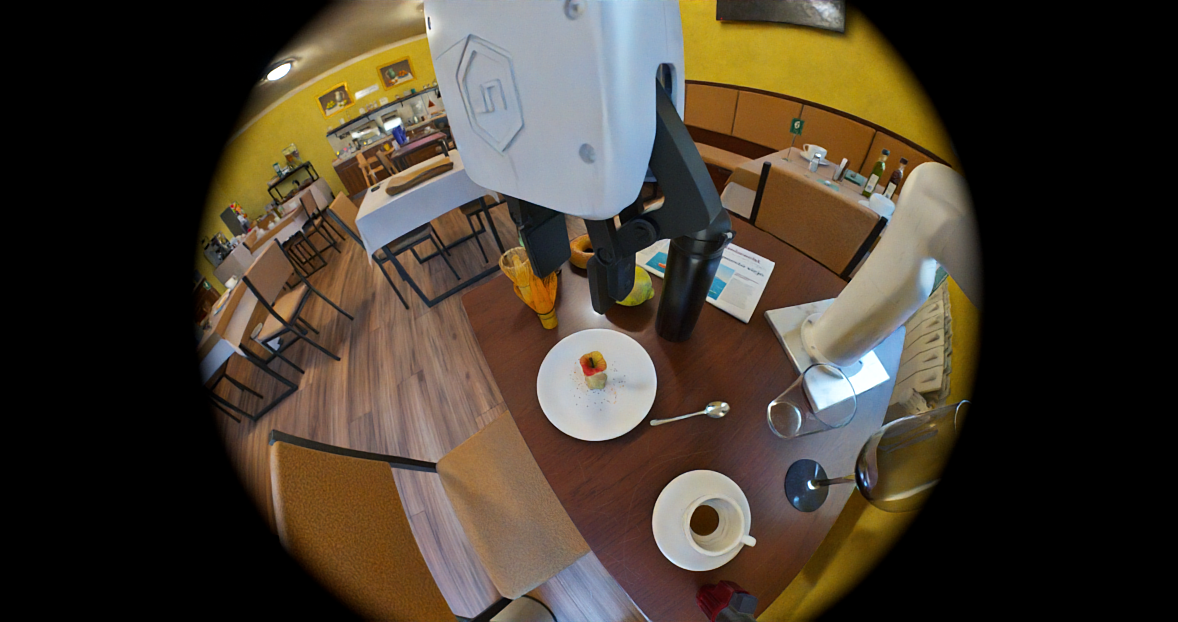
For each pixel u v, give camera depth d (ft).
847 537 0.893
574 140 0.194
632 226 0.298
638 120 0.179
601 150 0.187
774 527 0.624
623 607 1.670
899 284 0.564
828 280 1.388
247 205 8.557
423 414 3.438
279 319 2.993
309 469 0.722
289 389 3.633
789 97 3.920
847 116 3.167
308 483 0.663
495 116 0.232
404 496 2.568
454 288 5.231
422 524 2.330
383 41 8.430
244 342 5.016
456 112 0.271
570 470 0.892
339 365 4.167
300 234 6.109
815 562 0.941
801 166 2.803
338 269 6.937
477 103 0.234
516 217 0.460
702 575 0.567
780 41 3.325
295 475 0.624
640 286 1.274
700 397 1.035
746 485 0.758
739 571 0.547
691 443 0.909
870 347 0.771
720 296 1.378
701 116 6.064
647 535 0.700
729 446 0.874
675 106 0.213
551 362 1.183
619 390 1.074
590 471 0.884
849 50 2.307
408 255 6.683
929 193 0.378
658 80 0.199
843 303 0.849
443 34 0.181
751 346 1.164
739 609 0.328
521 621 1.298
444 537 2.242
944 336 1.065
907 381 1.151
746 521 0.636
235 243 7.269
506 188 0.312
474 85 0.216
